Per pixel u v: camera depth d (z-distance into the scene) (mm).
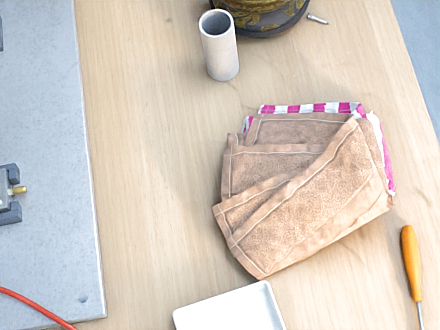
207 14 870
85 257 838
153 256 843
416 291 785
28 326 811
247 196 813
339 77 916
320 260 822
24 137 911
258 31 933
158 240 850
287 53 938
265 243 804
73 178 881
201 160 887
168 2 989
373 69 916
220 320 802
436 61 1956
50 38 969
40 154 898
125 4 995
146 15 984
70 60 951
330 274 814
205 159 887
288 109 895
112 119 923
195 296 819
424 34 1994
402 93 898
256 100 914
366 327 786
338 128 826
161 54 956
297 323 795
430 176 850
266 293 809
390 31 936
